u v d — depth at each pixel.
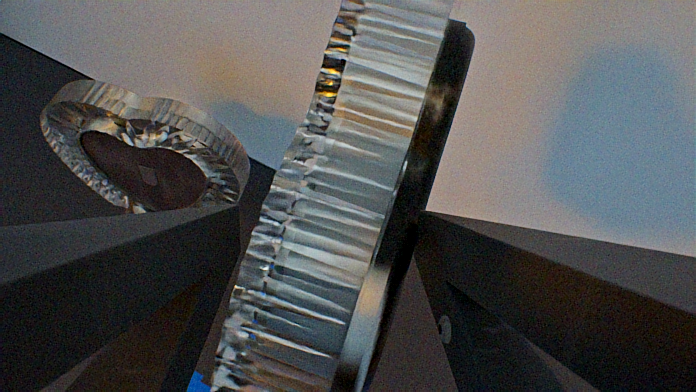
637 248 0.058
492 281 0.065
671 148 0.255
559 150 0.287
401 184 0.101
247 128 0.412
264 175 0.428
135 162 0.317
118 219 0.066
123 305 0.053
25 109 0.442
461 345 0.076
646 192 0.279
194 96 0.417
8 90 0.453
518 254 0.058
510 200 0.330
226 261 0.090
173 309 0.075
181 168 0.310
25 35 0.479
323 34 0.311
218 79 0.388
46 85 0.462
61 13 0.427
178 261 0.067
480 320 0.076
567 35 0.242
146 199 0.349
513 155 0.305
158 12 0.369
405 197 0.100
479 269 0.069
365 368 0.095
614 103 0.254
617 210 0.296
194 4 0.346
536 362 0.071
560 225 0.324
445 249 0.083
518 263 0.058
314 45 0.321
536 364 0.071
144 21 0.383
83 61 0.461
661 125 0.250
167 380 0.067
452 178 0.342
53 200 0.389
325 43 0.315
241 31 0.342
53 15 0.435
